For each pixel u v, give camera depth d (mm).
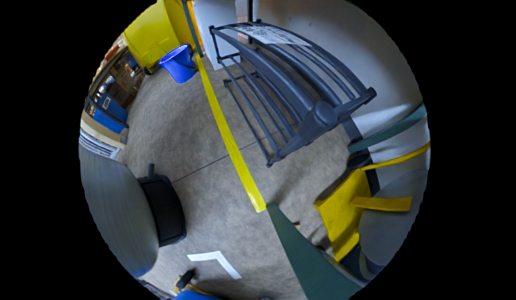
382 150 285
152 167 398
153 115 557
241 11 773
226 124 520
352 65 262
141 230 118
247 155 478
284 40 149
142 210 166
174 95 602
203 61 731
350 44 185
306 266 65
